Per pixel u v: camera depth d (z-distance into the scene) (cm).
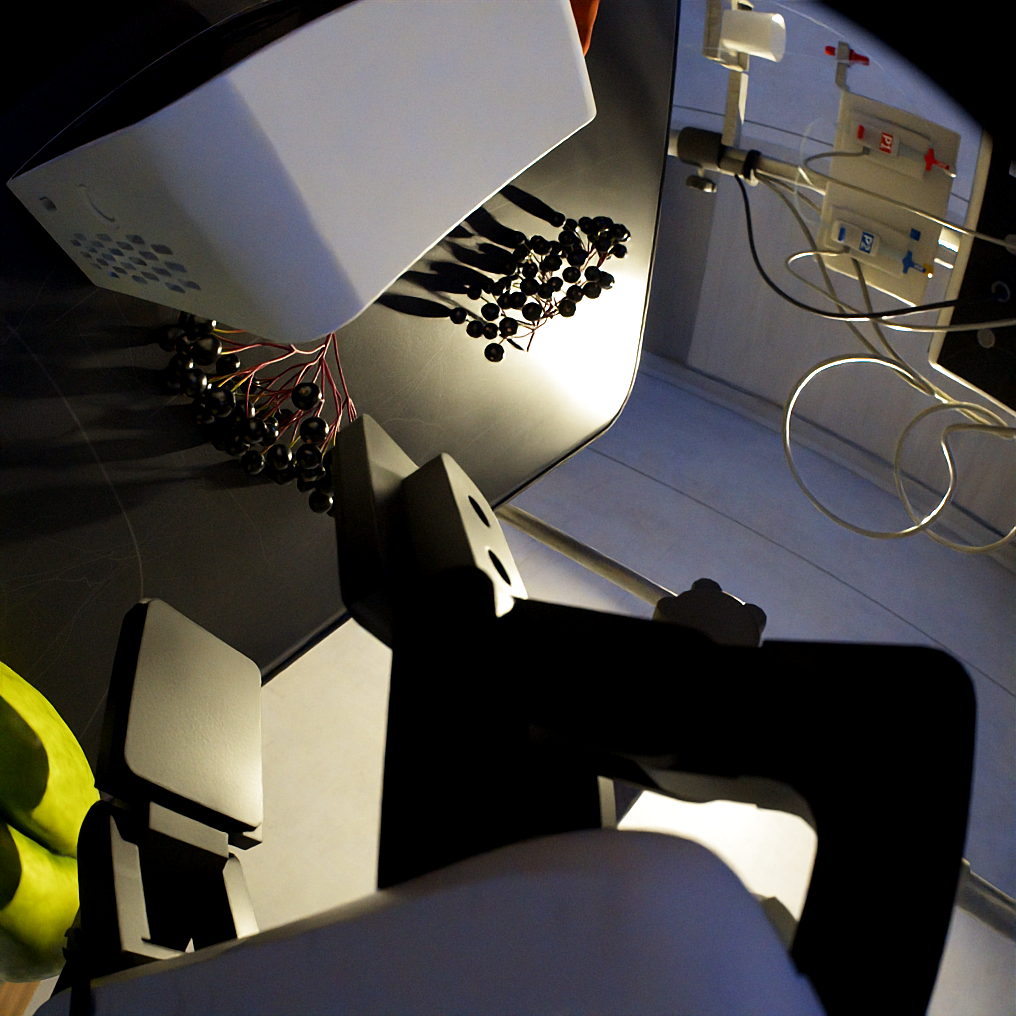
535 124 6.8
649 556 154.4
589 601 143.1
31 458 11.7
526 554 153.3
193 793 9.0
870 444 179.6
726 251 174.7
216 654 11.4
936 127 33.0
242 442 14.3
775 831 103.8
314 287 6.1
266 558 20.3
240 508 18.2
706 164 56.2
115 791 8.1
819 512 172.0
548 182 20.4
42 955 8.0
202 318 11.5
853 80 104.2
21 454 11.4
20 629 13.5
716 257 178.6
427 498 8.2
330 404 18.9
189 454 15.7
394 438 22.3
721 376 206.5
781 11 100.5
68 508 13.3
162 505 15.8
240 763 10.4
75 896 9.5
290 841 101.9
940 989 76.6
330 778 111.0
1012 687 125.6
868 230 45.7
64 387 11.6
